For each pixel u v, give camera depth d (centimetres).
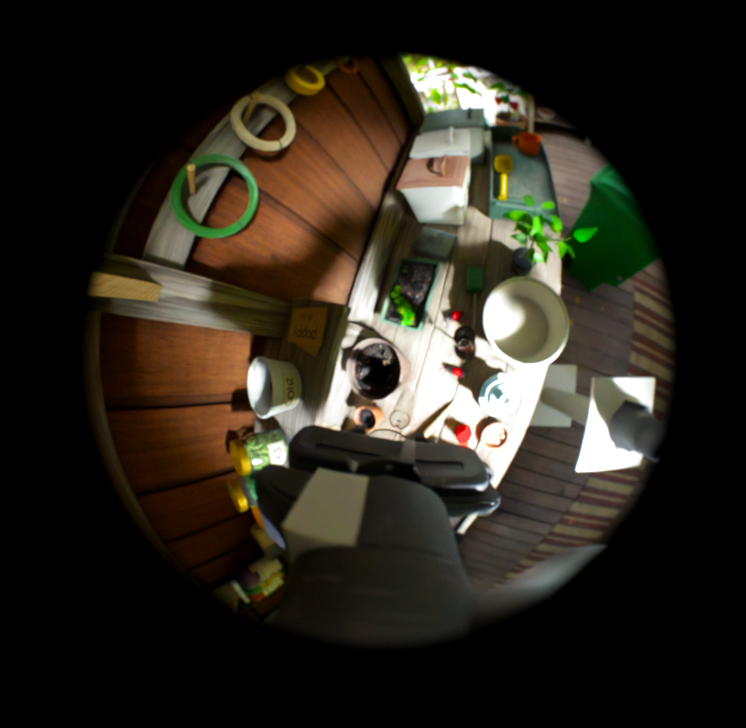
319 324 25.9
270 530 7.6
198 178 12.0
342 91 20.8
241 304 23.5
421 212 53.2
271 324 29.3
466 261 51.8
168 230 12.2
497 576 79.8
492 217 46.3
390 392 48.7
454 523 42.1
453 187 36.2
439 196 42.2
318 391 26.3
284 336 31.7
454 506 10.2
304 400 27.8
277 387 23.3
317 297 47.4
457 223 52.1
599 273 61.7
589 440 33.6
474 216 50.2
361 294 56.7
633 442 18.1
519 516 89.5
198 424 25.9
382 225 54.2
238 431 35.1
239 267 27.4
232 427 33.5
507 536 89.3
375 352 50.9
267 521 7.6
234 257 25.8
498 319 46.3
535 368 40.7
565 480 78.4
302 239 37.1
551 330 37.6
